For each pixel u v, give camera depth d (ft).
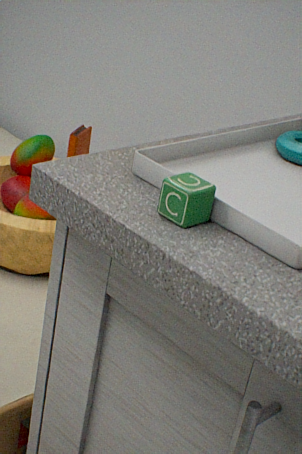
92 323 2.752
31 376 3.565
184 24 4.724
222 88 4.621
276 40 4.277
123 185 2.553
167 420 2.614
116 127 5.362
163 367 2.569
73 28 5.458
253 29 4.370
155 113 5.064
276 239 2.263
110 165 2.680
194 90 4.781
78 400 2.919
